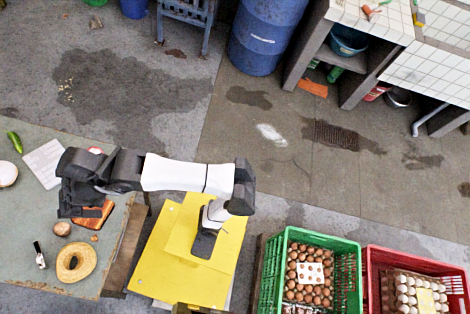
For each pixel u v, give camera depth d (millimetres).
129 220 1482
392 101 2546
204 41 2223
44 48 2048
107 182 573
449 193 2357
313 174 2127
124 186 553
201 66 2314
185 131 2034
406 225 2130
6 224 866
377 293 1713
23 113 1818
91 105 1949
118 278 1362
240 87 2310
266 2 1819
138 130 1953
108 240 913
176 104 2110
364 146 2355
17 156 955
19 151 948
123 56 2178
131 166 556
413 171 2365
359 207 2100
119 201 970
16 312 1402
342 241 1477
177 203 1691
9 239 852
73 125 1861
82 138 1031
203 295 1519
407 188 2277
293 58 2244
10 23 2069
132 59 2186
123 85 2073
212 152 2008
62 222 875
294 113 2328
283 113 2302
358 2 1772
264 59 2219
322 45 2147
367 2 1796
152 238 1578
